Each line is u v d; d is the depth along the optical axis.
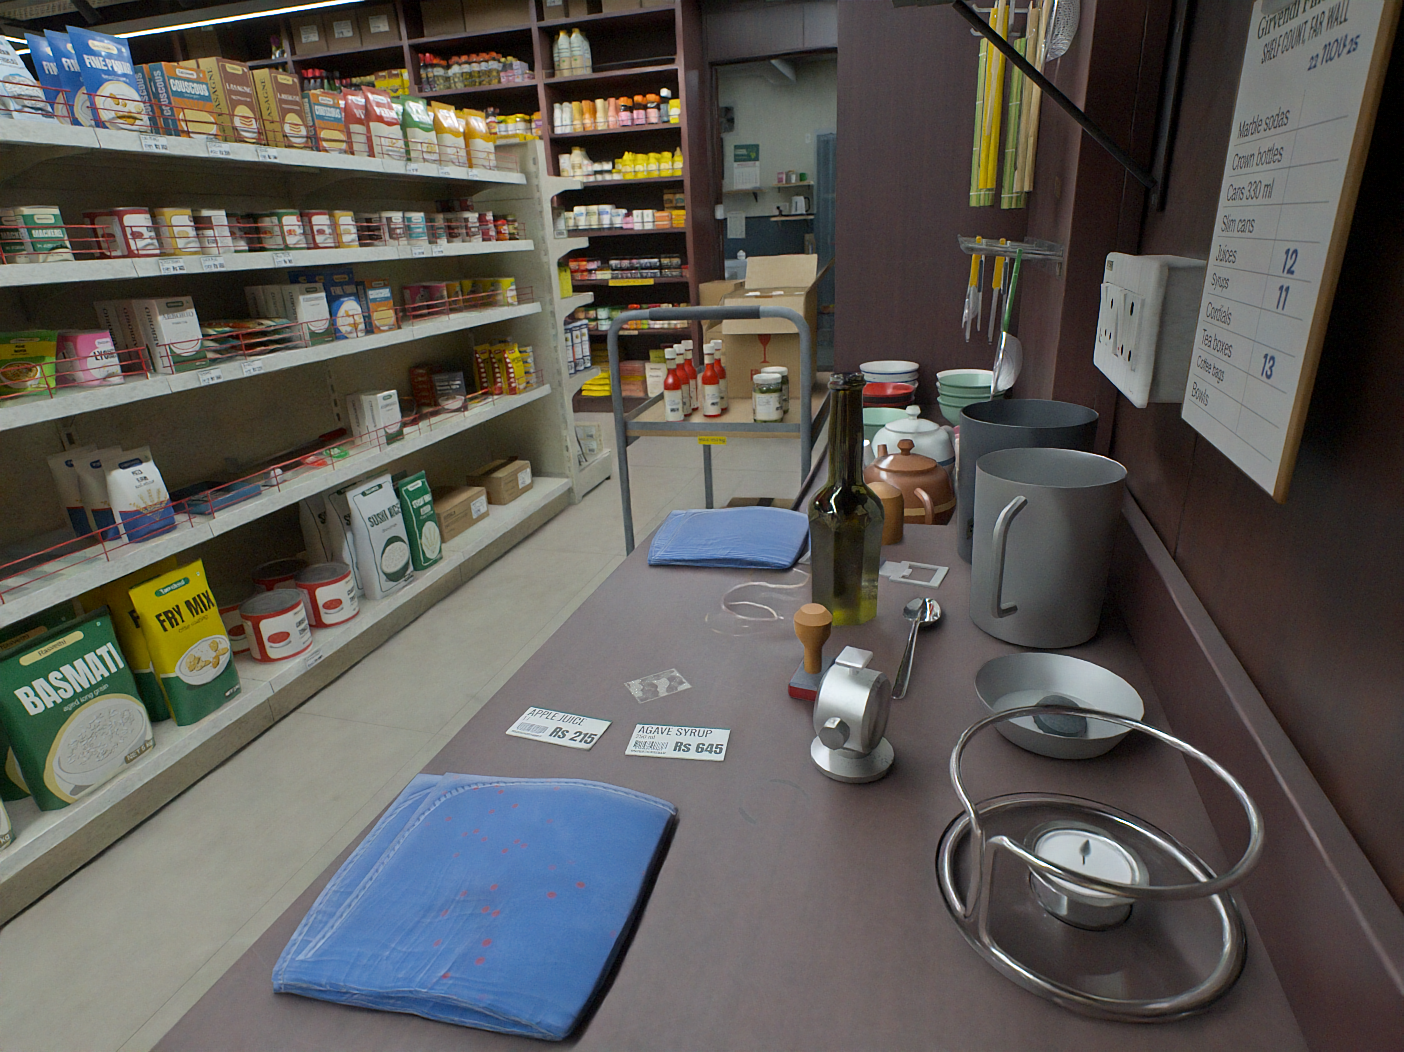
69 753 1.574
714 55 4.916
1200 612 0.460
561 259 5.239
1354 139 0.282
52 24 5.662
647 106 5.123
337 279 2.307
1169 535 0.557
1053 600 0.547
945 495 0.931
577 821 0.397
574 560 3.043
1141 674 0.528
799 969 0.330
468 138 2.901
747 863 0.386
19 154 1.642
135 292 2.037
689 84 4.715
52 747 1.546
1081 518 0.522
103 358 1.657
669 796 0.435
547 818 0.400
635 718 0.507
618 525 3.388
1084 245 0.702
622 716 0.510
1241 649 0.417
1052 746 0.440
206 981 1.351
